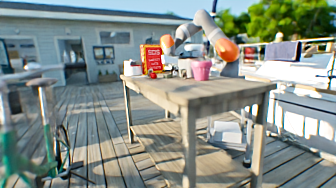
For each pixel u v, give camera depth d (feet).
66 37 23.695
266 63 10.926
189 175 2.474
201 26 5.015
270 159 5.219
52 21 22.700
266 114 3.069
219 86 2.824
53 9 25.270
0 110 1.953
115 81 26.953
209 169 3.735
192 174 2.498
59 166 4.068
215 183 3.315
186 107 2.124
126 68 5.568
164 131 5.795
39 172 2.656
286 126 7.647
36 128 8.666
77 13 23.531
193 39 36.415
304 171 4.692
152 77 4.302
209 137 4.955
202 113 2.421
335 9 144.783
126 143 6.681
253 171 3.411
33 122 9.578
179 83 3.365
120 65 27.368
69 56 43.217
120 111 10.899
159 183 4.430
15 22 21.053
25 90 21.897
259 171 3.328
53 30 22.917
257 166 3.306
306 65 8.266
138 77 4.890
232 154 5.576
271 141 6.286
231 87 2.685
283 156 5.339
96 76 26.467
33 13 20.219
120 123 8.810
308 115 6.614
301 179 4.342
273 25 105.592
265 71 10.841
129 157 5.682
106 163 5.414
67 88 21.924
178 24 30.629
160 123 6.531
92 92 18.204
